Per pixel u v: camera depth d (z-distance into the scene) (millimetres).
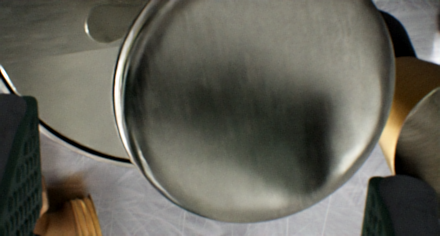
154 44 231
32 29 318
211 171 244
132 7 295
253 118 242
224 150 243
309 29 238
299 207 252
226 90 238
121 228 401
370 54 243
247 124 242
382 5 395
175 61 233
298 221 417
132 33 234
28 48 320
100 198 396
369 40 242
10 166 199
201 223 408
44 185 371
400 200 220
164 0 230
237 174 246
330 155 249
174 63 234
